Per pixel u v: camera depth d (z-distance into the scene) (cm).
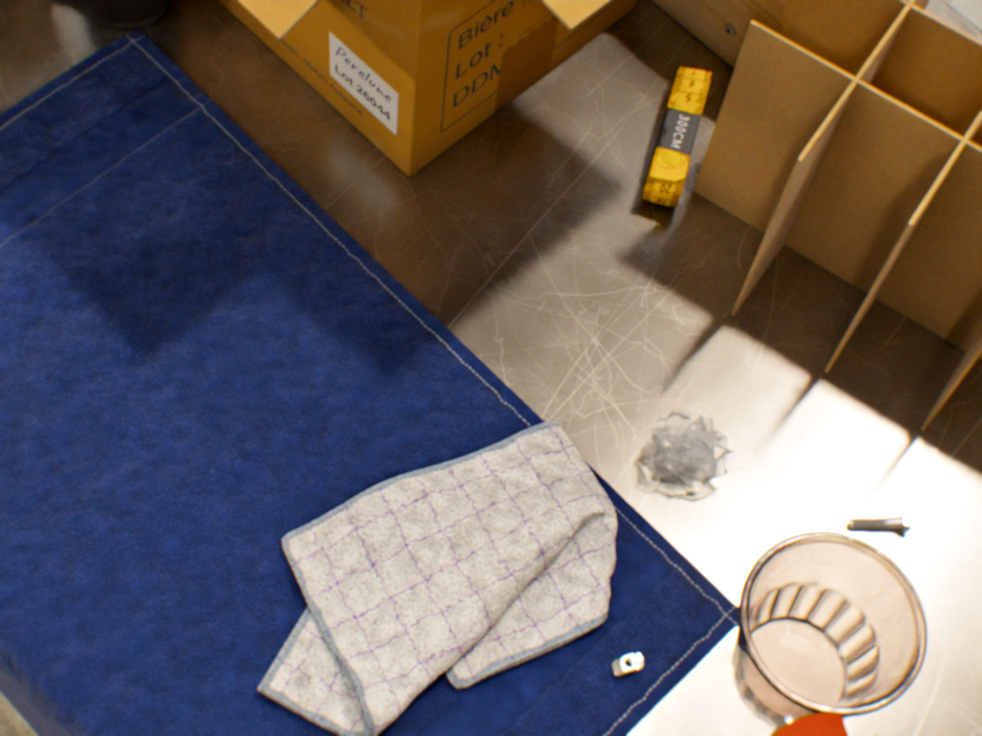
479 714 81.9
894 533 88.6
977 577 87.8
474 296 93.8
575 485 86.1
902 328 94.9
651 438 90.3
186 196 95.1
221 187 95.6
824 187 90.8
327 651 82.4
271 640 82.9
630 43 103.4
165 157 96.3
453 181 97.4
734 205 97.0
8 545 84.2
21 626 82.2
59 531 84.8
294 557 84.3
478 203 96.8
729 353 93.2
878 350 94.0
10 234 93.1
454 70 91.6
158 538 85.0
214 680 81.7
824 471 90.1
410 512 84.8
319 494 86.9
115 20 100.2
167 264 92.9
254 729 80.7
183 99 98.4
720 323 94.1
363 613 82.8
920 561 88.0
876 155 86.3
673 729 82.6
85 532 84.9
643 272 95.4
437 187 97.2
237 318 91.5
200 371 89.8
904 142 84.3
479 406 90.0
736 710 83.3
